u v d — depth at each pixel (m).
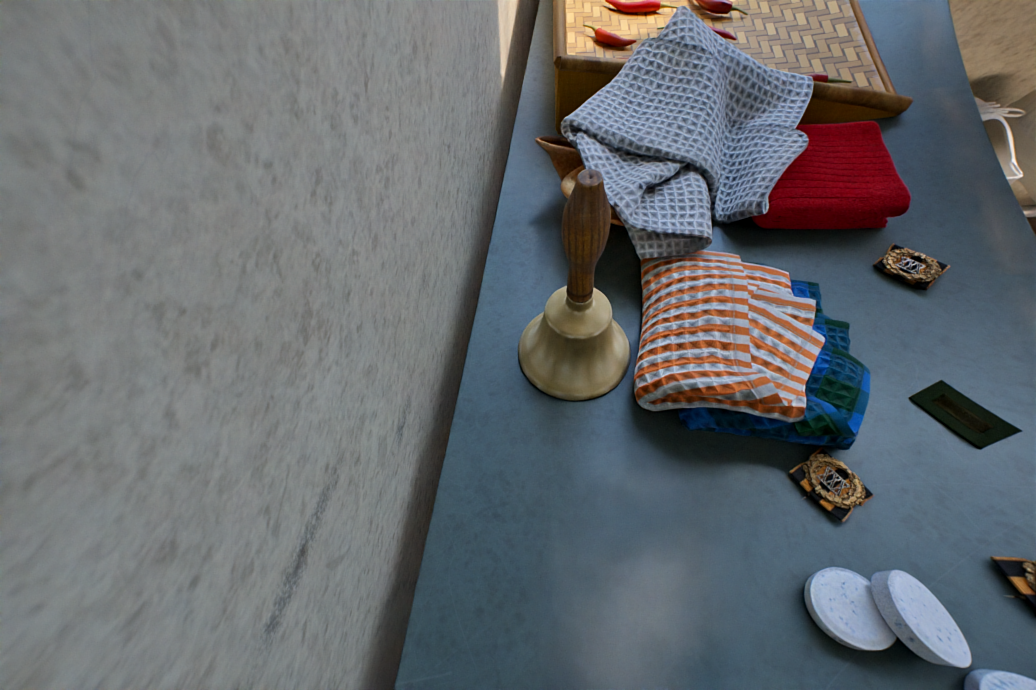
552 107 0.553
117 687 0.140
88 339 0.117
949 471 0.340
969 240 0.432
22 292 0.105
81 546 0.122
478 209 0.524
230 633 0.179
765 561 0.317
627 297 0.422
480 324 0.416
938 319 0.397
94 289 0.117
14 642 0.116
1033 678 0.293
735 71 0.463
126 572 0.134
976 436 0.350
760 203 0.418
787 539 0.322
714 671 0.290
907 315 0.400
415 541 0.404
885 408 0.363
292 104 0.184
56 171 0.109
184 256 0.140
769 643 0.296
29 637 0.118
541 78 0.580
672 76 0.442
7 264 0.103
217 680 0.176
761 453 0.350
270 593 0.201
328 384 0.229
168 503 0.144
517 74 0.703
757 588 0.309
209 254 0.149
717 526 0.328
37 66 0.108
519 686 0.290
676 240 0.404
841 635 0.288
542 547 0.326
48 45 0.110
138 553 0.137
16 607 0.114
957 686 0.289
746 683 0.287
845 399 0.346
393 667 0.380
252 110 0.163
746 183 0.440
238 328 0.165
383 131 0.265
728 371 0.329
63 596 0.121
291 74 0.182
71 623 0.124
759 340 0.351
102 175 0.117
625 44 0.588
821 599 0.295
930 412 0.359
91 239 0.116
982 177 0.464
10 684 0.118
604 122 0.432
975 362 0.378
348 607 0.281
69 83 0.112
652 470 0.348
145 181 0.127
